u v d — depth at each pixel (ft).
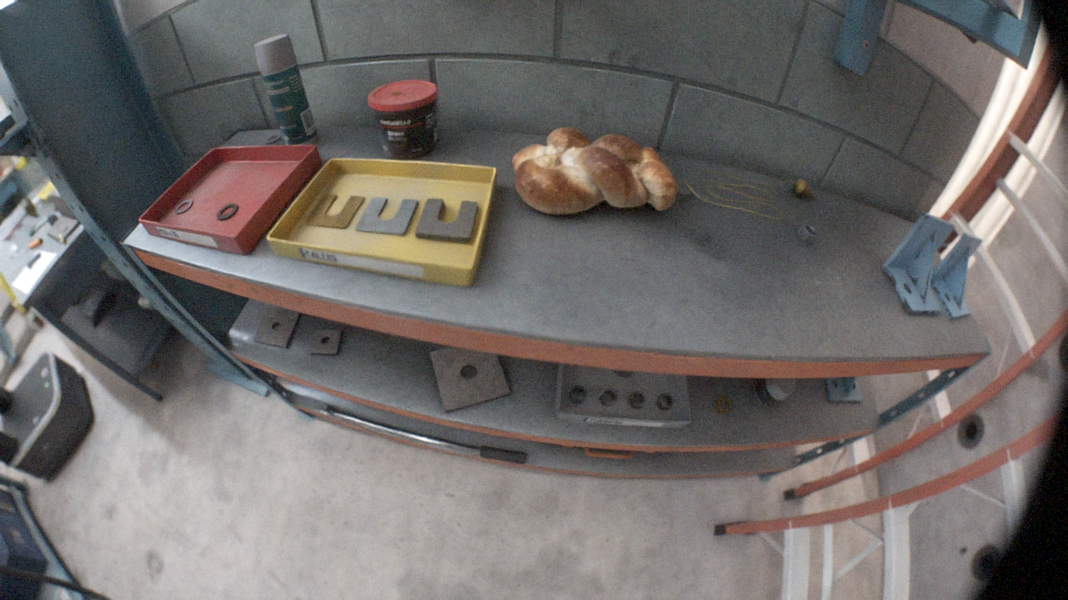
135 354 3.346
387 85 1.611
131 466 2.805
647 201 1.247
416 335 1.128
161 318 3.763
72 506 2.137
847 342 0.698
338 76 1.862
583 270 1.095
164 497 2.611
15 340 3.755
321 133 1.984
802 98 1.115
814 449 1.749
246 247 1.252
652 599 1.762
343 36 1.664
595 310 0.983
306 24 1.637
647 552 2.130
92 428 3.070
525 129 1.848
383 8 1.509
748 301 0.917
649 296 0.993
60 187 1.590
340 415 2.937
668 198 1.130
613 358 0.951
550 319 0.978
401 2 1.469
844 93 0.952
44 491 2.111
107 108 1.840
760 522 1.624
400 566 2.347
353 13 1.553
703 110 1.426
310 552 2.413
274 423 3.425
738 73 1.210
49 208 3.021
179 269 1.372
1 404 2.141
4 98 0.994
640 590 1.866
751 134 1.395
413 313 1.035
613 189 1.152
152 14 1.640
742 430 1.498
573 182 1.185
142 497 2.545
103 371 3.787
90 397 3.426
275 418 3.470
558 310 0.997
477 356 2.098
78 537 1.852
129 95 2.014
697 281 1.008
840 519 0.893
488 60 1.614
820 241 1.051
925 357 0.493
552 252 1.162
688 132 1.544
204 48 1.835
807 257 1.001
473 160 1.606
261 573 2.185
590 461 2.517
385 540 2.538
